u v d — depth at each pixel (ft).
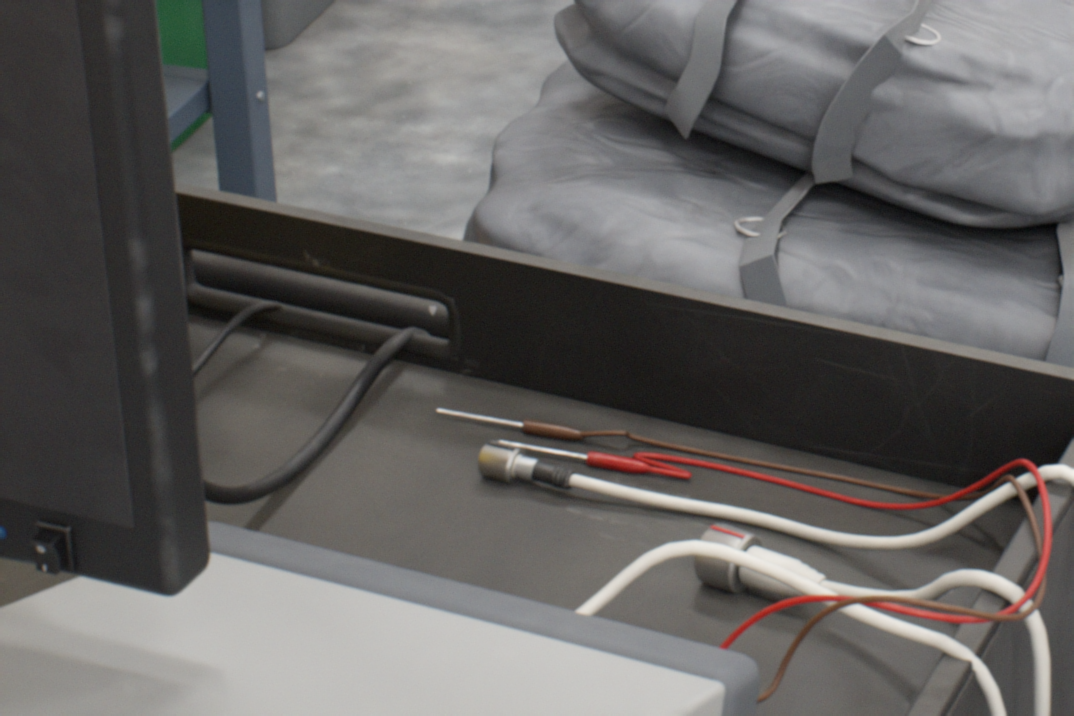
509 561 4.080
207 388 4.485
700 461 4.275
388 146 13.620
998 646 3.695
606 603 3.733
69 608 3.333
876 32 7.109
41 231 3.018
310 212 4.539
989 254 7.171
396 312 4.774
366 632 3.355
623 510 4.184
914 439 4.231
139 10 2.917
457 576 4.051
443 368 4.523
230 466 4.297
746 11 7.245
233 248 4.599
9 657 3.176
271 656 3.254
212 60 12.067
